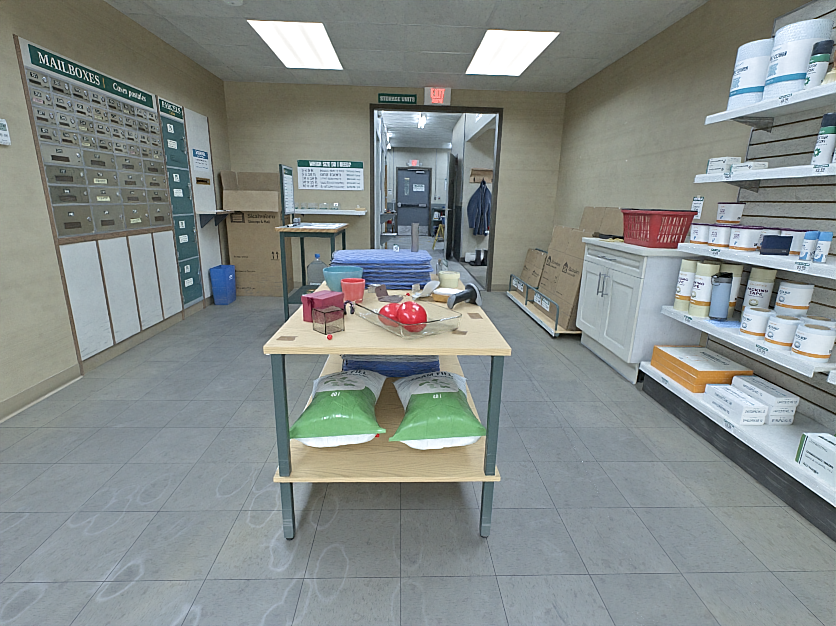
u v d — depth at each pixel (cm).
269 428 219.1
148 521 155.0
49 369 250.1
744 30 244.0
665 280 265.3
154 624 117.9
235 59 412.3
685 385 230.9
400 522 157.3
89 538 146.8
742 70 211.4
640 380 287.0
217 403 244.2
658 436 219.9
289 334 139.8
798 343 172.3
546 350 344.6
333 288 192.0
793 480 168.9
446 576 135.1
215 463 189.5
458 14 301.7
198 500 166.3
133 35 324.6
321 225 378.5
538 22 312.0
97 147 287.1
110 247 301.5
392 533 152.0
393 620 120.6
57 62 252.8
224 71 452.9
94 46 283.6
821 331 165.7
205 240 448.6
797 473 162.7
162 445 202.2
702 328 224.3
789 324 179.6
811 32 181.9
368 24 322.5
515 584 132.8
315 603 125.1
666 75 315.5
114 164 304.6
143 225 339.8
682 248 245.4
